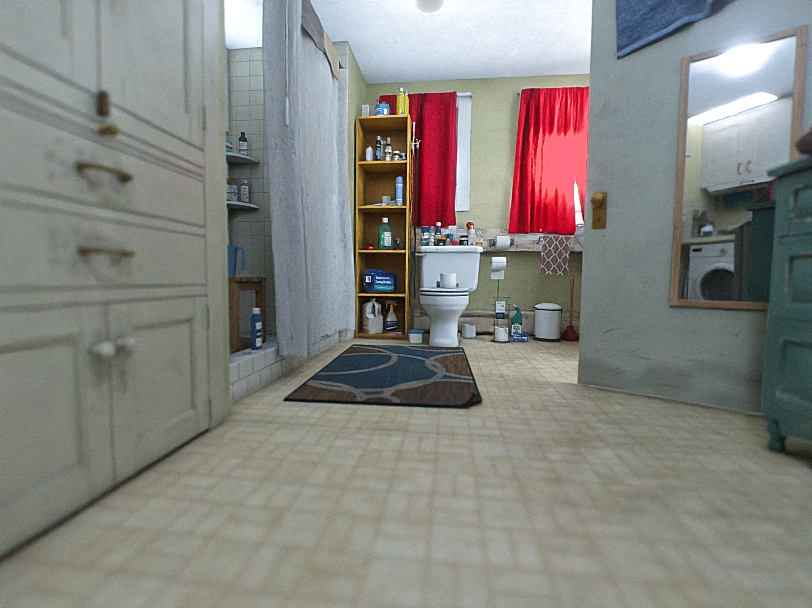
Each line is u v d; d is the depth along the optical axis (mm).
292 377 1821
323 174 2390
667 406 1459
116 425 842
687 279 1459
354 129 2928
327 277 2444
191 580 597
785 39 1257
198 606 550
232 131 2834
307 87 2084
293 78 1758
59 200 708
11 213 629
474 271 2924
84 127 752
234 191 2774
